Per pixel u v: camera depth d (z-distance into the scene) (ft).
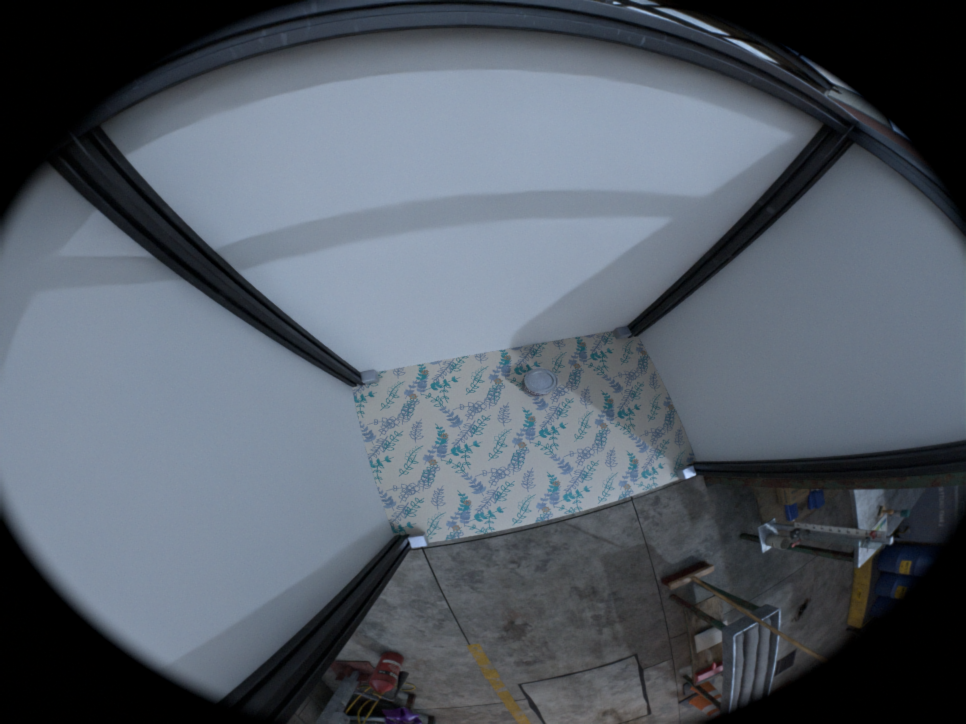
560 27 0.259
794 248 1.142
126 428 0.508
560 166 0.893
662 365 2.796
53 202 0.231
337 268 1.252
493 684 3.074
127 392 0.544
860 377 0.969
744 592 3.867
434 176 0.863
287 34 0.179
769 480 3.466
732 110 0.549
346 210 0.927
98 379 0.452
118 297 0.538
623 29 0.252
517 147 0.782
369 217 0.996
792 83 0.279
